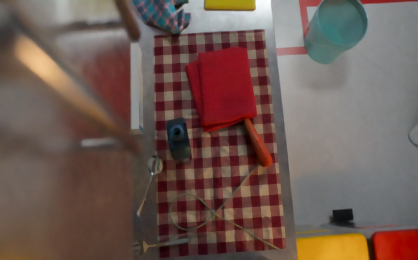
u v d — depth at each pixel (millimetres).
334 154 1850
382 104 1912
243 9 1034
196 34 1015
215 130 953
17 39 79
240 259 881
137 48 930
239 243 889
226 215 904
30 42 84
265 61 998
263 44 1010
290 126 1882
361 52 1979
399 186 1814
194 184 921
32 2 168
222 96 953
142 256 881
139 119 898
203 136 948
